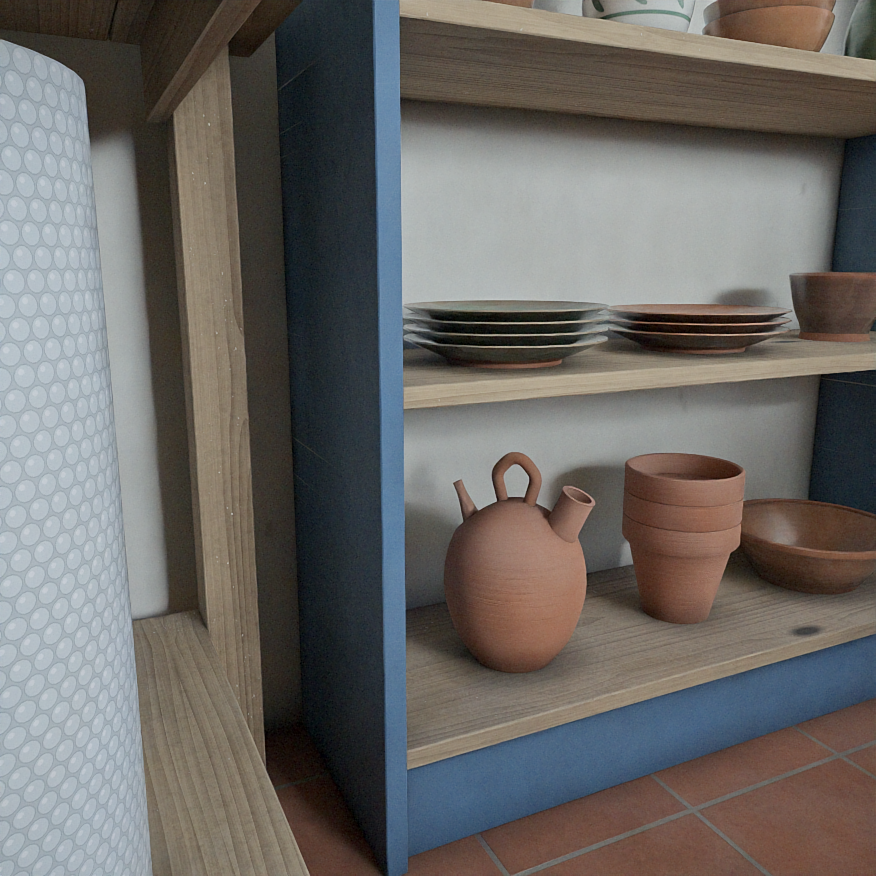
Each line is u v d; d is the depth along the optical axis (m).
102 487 0.399
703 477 1.163
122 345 0.921
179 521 0.987
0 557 0.338
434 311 0.838
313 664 1.028
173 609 1.004
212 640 0.919
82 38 0.820
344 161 0.752
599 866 0.848
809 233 1.359
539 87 0.942
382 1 0.658
